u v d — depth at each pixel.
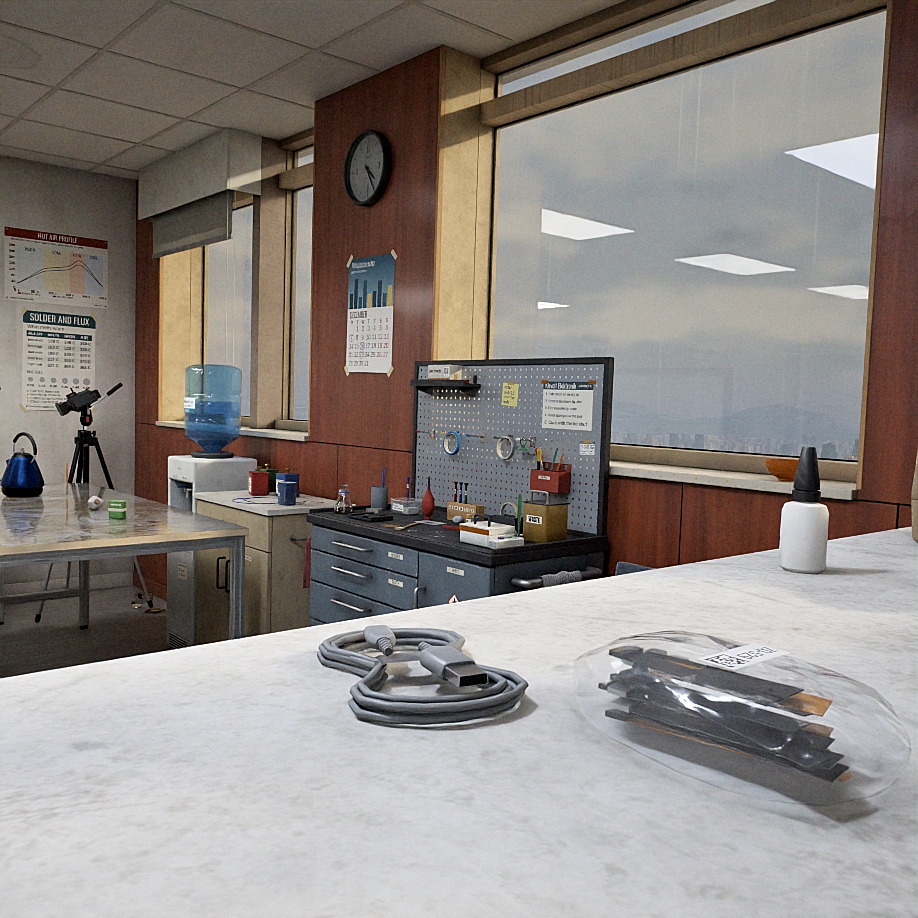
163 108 4.126
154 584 5.460
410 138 3.435
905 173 2.036
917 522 0.773
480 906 0.201
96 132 4.547
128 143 4.732
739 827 0.243
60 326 5.341
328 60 3.471
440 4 2.948
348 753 0.285
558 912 0.200
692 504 2.493
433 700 0.316
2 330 5.137
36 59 3.560
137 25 3.190
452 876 0.213
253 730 0.302
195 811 0.242
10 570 5.262
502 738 0.302
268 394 4.652
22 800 0.245
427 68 3.347
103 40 3.344
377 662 0.356
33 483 3.956
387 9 2.999
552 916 0.198
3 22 3.200
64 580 5.457
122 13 3.098
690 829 0.241
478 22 3.079
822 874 0.220
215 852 0.221
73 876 0.208
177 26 3.194
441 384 3.113
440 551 2.533
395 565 2.702
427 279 3.375
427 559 2.582
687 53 2.699
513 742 0.299
